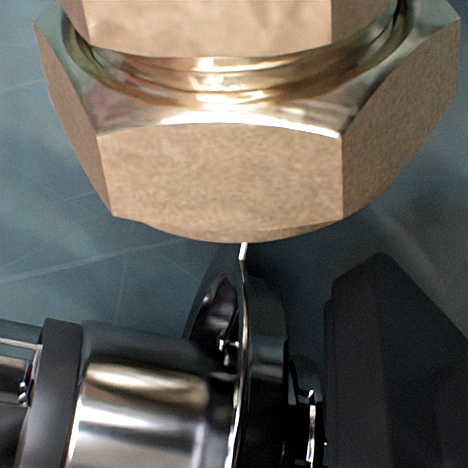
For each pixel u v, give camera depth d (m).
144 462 0.103
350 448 0.087
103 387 0.104
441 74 0.091
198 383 0.107
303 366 0.114
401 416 0.088
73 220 0.129
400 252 0.122
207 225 0.087
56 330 0.109
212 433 0.105
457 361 0.098
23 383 0.120
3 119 0.124
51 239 0.131
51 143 0.124
